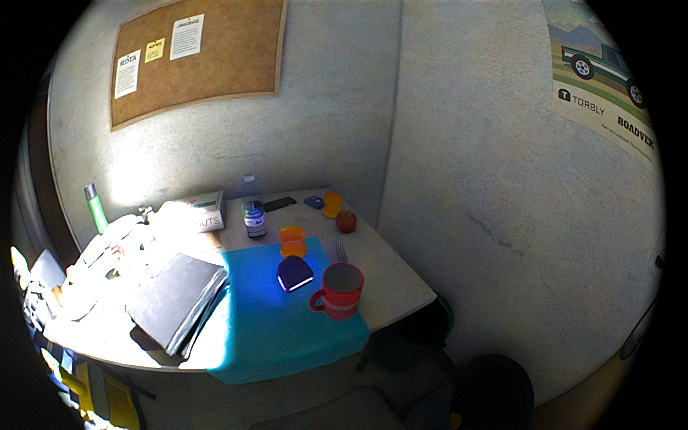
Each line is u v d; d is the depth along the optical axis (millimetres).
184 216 519
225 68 536
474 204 635
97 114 270
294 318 358
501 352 479
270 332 321
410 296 425
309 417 332
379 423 317
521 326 419
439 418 321
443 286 829
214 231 585
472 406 464
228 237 572
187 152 651
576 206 245
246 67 573
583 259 218
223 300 365
